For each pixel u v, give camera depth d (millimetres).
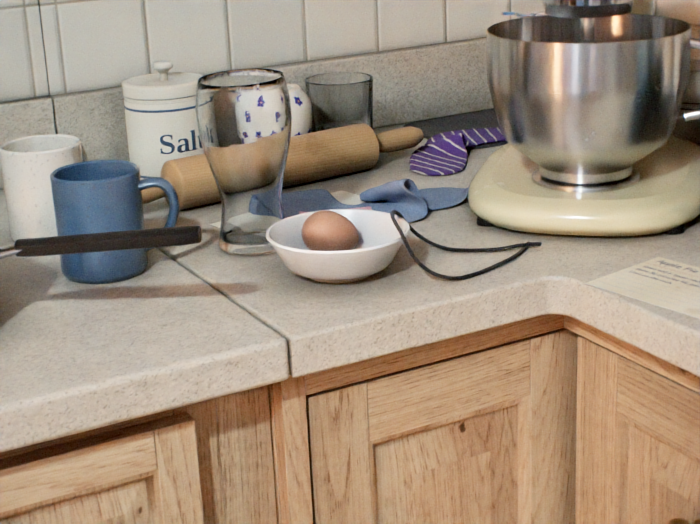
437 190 1451
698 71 1558
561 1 1259
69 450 1025
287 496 1133
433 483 1214
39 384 989
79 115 1566
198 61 1637
